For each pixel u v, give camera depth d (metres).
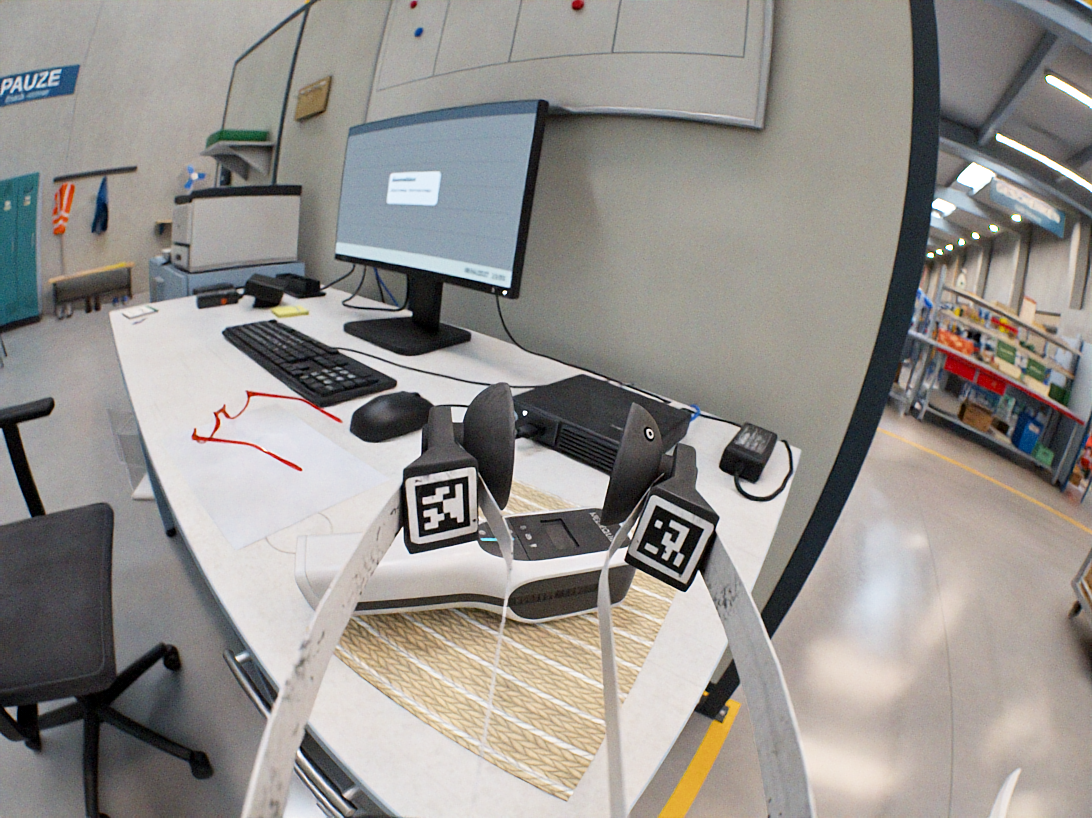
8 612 0.294
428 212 0.751
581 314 0.905
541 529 0.300
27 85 1.547
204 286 1.036
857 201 0.554
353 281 1.329
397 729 0.203
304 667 0.058
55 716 0.393
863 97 0.483
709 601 0.334
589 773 0.195
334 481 0.407
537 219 0.905
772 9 0.495
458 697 0.229
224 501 0.341
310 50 1.256
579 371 0.836
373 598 0.240
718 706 0.925
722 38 0.568
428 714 0.215
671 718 0.232
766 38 0.523
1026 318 3.188
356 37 1.091
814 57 0.503
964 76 2.039
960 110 2.653
